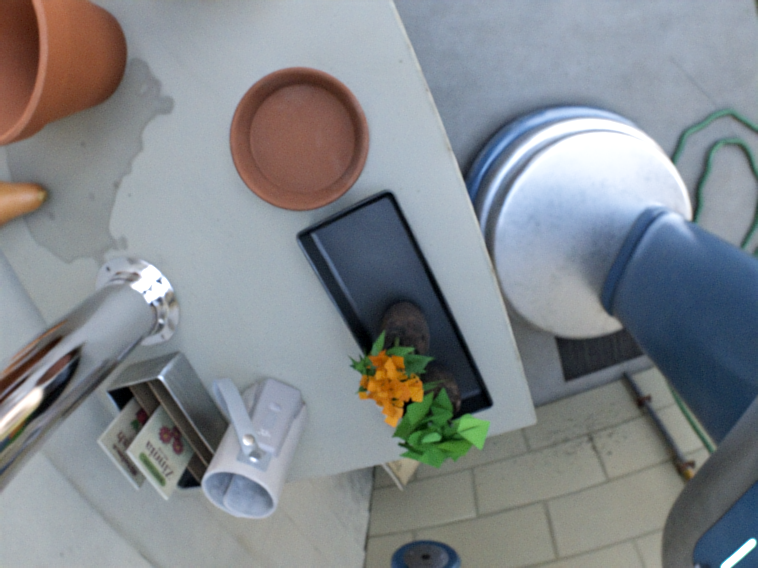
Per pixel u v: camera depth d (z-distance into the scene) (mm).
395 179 377
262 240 413
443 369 439
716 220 1107
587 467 1135
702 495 293
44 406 273
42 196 393
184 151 380
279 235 409
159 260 432
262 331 458
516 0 928
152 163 387
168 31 332
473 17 959
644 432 1140
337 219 393
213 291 443
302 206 370
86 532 451
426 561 581
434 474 1375
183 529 613
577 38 951
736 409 481
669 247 735
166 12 324
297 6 319
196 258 428
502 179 926
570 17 929
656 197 840
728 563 231
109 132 375
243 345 469
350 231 398
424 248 403
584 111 914
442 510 1227
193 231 415
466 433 370
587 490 1068
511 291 968
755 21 844
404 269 410
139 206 407
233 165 383
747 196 1062
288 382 486
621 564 837
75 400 310
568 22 936
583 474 1121
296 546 885
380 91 346
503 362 450
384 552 1164
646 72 962
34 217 423
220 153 379
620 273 885
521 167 861
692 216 1113
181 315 460
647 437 1119
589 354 1342
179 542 594
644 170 819
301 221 402
